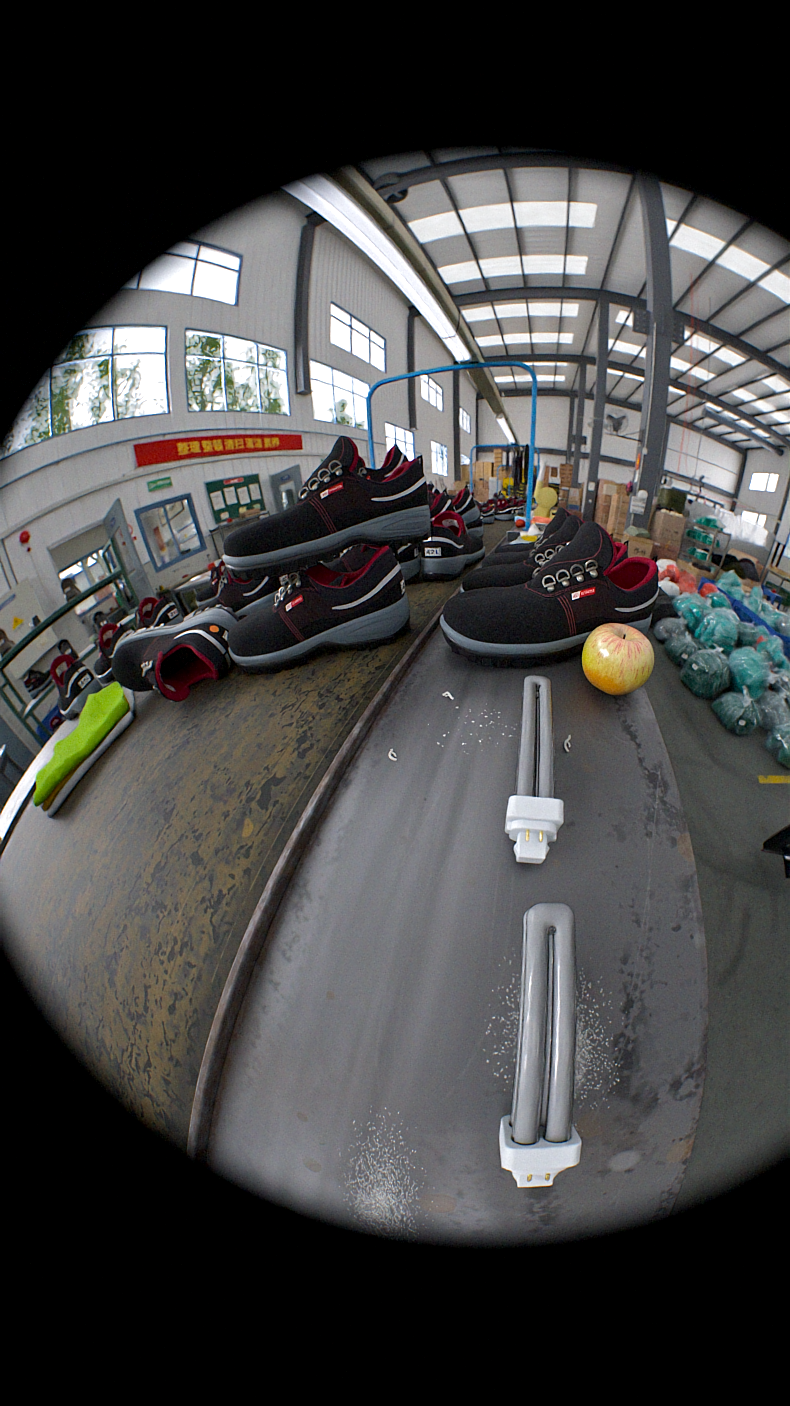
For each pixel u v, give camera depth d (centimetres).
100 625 51.2
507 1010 8.4
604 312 278.9
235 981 6.1
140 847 10.1
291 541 22.1
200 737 20.9
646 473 315.8
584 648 26.4
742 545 573.6
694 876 13.1
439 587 52.2
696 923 10.6
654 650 180.8
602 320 305.0
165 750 18.7
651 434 267.4
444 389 802.3
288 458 325.6
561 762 21.1
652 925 11.2
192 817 14.1
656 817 16.9
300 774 19.2
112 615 191.3
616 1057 5.5
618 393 980.5
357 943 10.6
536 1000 7.4
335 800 17.8
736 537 565.7
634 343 459.3
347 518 24.8
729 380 417.4
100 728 15.3
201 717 23.3
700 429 1007.5
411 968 10.0
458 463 1179.3
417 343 476.6
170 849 11.3
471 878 14.3
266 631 27.0
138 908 6.4
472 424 1296.2
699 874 67.2
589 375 851.5
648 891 12.9
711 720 125.3
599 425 590.4
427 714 25.0
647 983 8.6
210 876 11.1
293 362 200.4
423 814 17.6
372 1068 5.1
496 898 13.4
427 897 13.3
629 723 24.3
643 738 22.8
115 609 199.5
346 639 31.6
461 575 58.7
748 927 47.7
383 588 29.6
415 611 43.0
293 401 261.5
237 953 7.5
